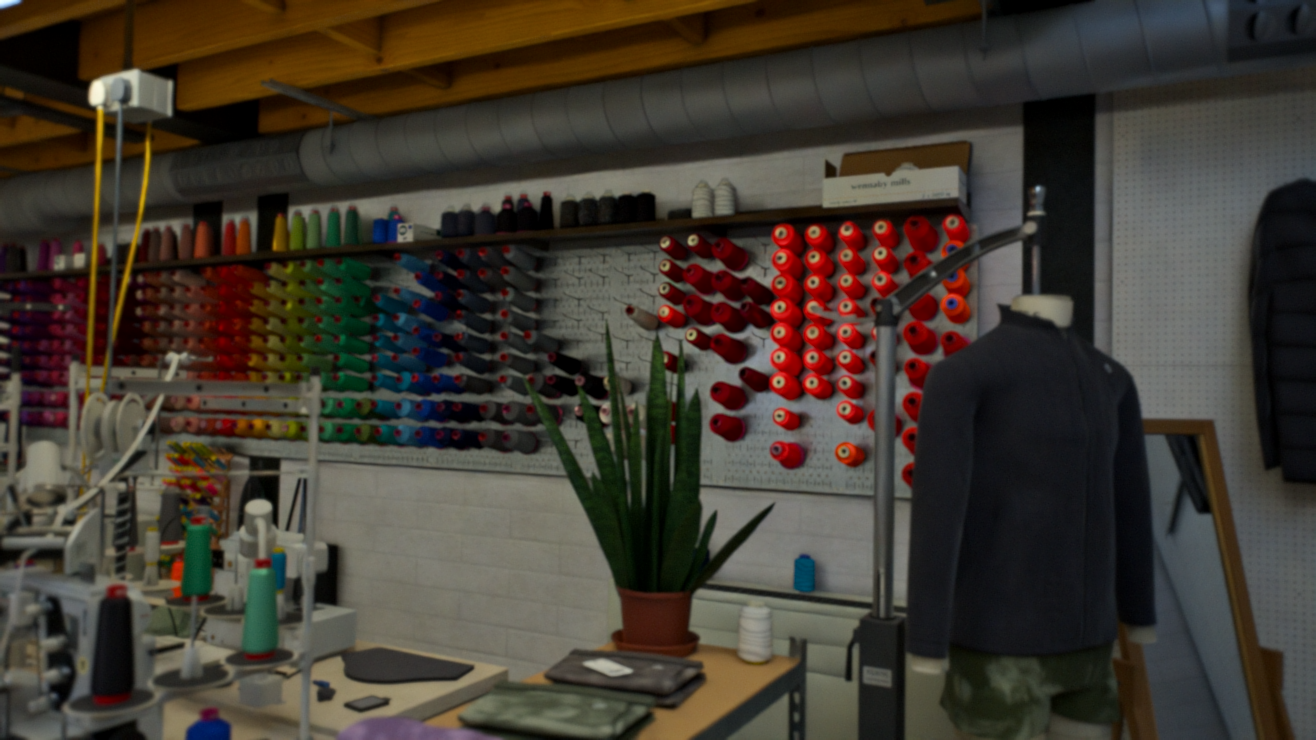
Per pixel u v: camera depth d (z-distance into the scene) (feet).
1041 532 5.722
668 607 6.118
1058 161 8.824
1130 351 8.412
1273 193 7.708
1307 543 7.752
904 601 9.315
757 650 5.989
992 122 9.116
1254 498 7.936
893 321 6.878
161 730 4.876
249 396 13.372
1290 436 7.490
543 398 11.366
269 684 6.458
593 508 6.502
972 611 5.882
